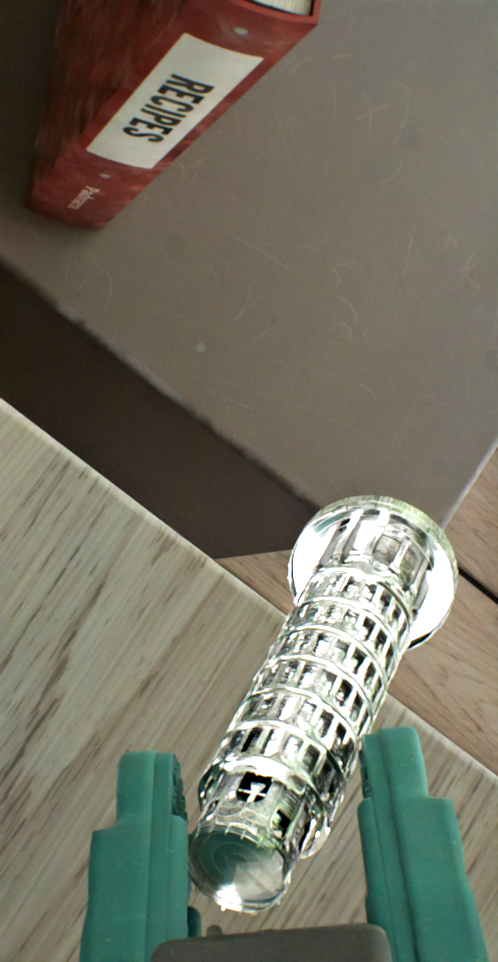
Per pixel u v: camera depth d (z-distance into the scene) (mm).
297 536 963
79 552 449
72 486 450
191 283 834
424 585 347
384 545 342
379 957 193
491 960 484
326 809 281
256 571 1388
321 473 851
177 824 270
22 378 1021
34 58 815
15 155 806
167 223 832
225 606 463
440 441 878
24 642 441
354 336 865
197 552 463
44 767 440
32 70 814
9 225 801
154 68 600
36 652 442
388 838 260
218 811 275
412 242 884
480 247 899
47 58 817
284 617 471
